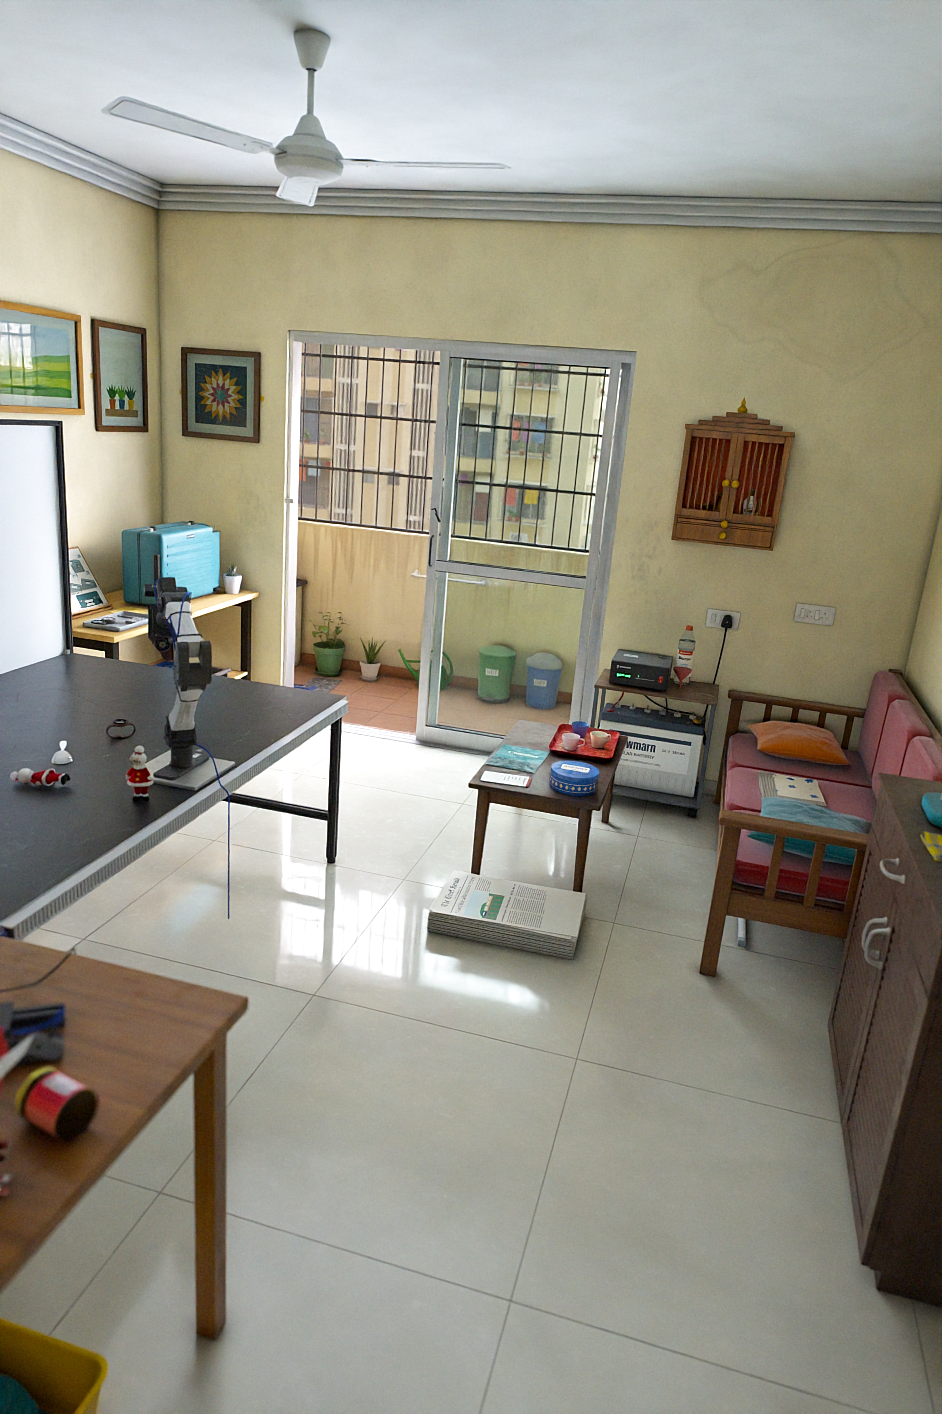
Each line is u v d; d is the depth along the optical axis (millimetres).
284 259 4764
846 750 4472
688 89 2842
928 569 4316
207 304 4934
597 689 4514
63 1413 1697
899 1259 2041
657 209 4199
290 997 2945
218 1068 1681
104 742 2973
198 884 3579
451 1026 2869
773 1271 2114
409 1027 2848
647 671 4464
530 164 3815
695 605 4668
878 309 4123
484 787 3642
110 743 2969
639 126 3226
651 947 3401
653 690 4491
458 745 5256
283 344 4881
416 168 4024
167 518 5328
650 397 4470
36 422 3536
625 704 4897
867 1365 1915
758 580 4557
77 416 4530
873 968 2404
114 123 3718
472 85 2961
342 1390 1782
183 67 3014
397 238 4589
